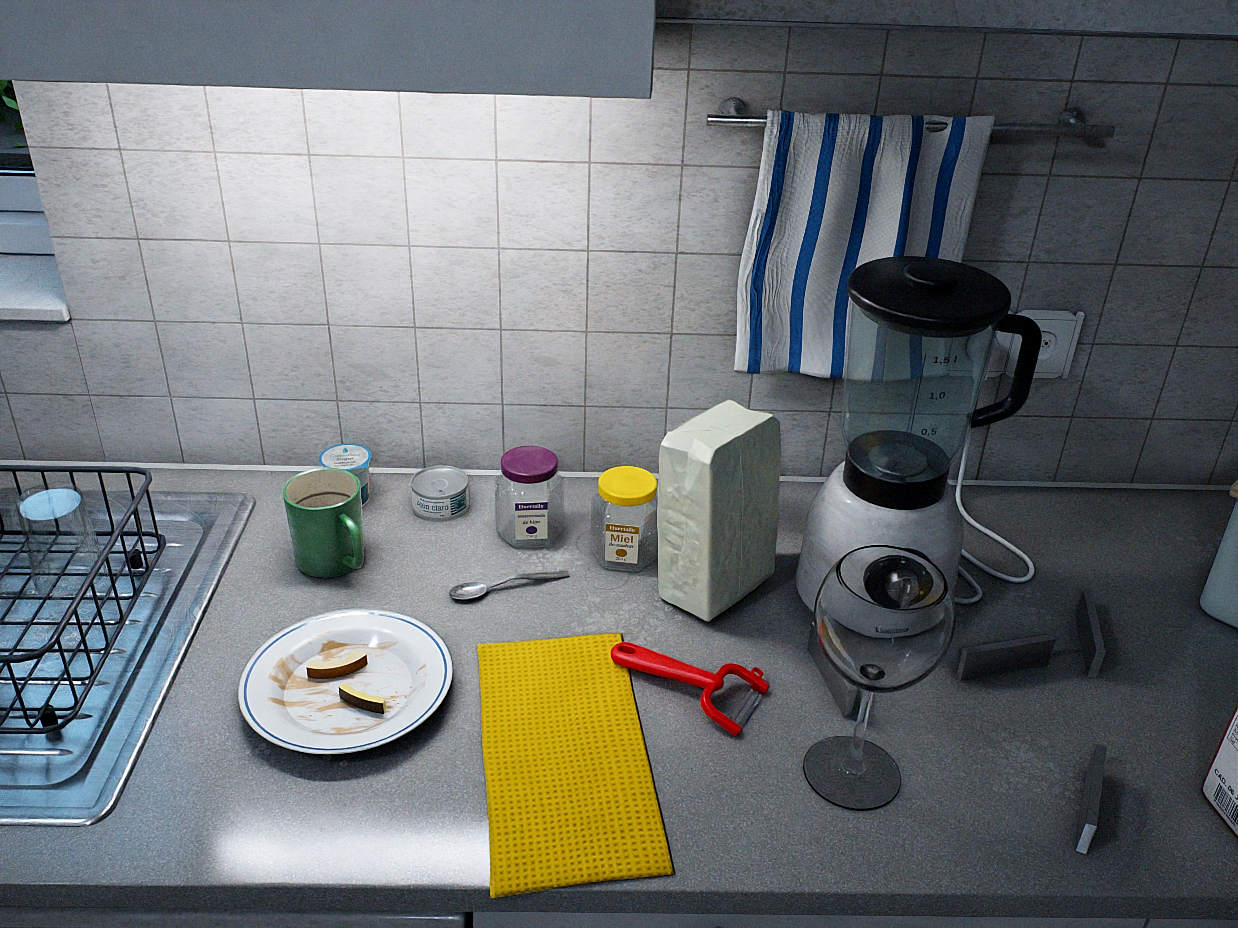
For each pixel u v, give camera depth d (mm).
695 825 963
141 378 1344
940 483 1112
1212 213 1249
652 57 841
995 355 1302
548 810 967
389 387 1354
